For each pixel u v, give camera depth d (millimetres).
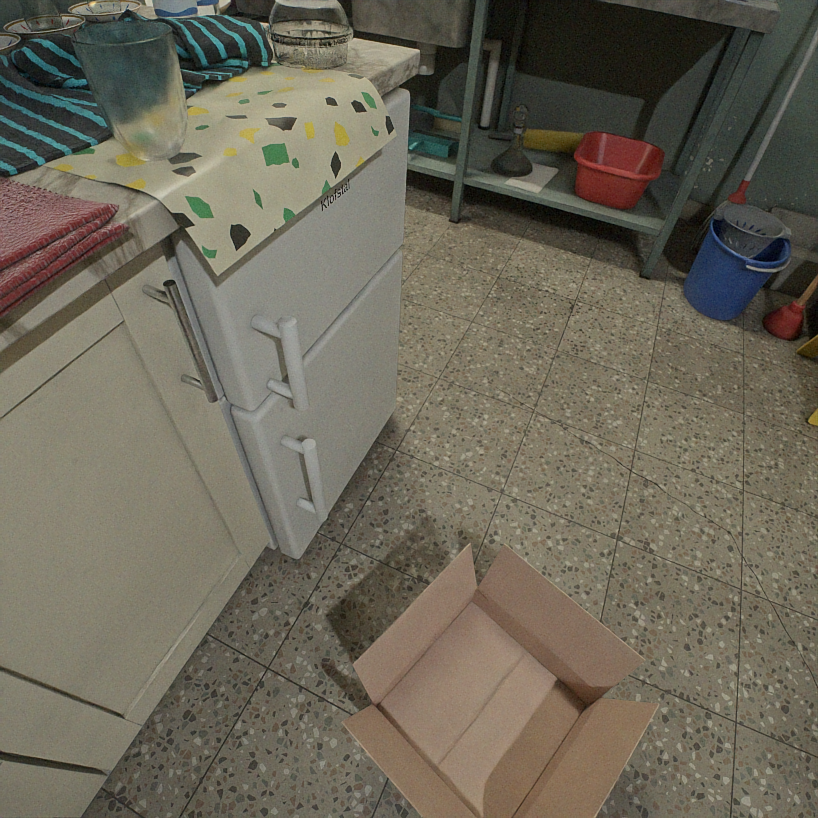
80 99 541
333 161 572
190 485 684
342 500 1226
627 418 1449
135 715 740
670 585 1127
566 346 1638
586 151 1974
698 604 1101
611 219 1825
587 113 2133
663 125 2043
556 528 1207
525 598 933
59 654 554
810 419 1464
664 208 1891
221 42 599
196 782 845
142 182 421
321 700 942
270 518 952
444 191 2287
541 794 789
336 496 1156
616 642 824
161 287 500
